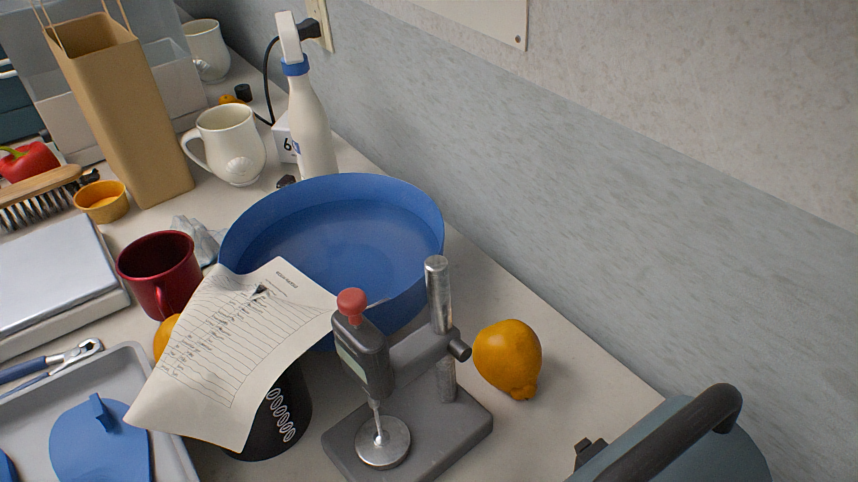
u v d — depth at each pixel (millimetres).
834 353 453
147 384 518
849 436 473
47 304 720
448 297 508
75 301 725
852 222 401
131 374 684
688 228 517
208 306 564
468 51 672
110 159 962
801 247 438
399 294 620
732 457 452
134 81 834
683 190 504
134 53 816
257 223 772
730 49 420
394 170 975
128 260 734
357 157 997
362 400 634
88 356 697
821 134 393
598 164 575
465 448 569
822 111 387
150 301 717
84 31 908
